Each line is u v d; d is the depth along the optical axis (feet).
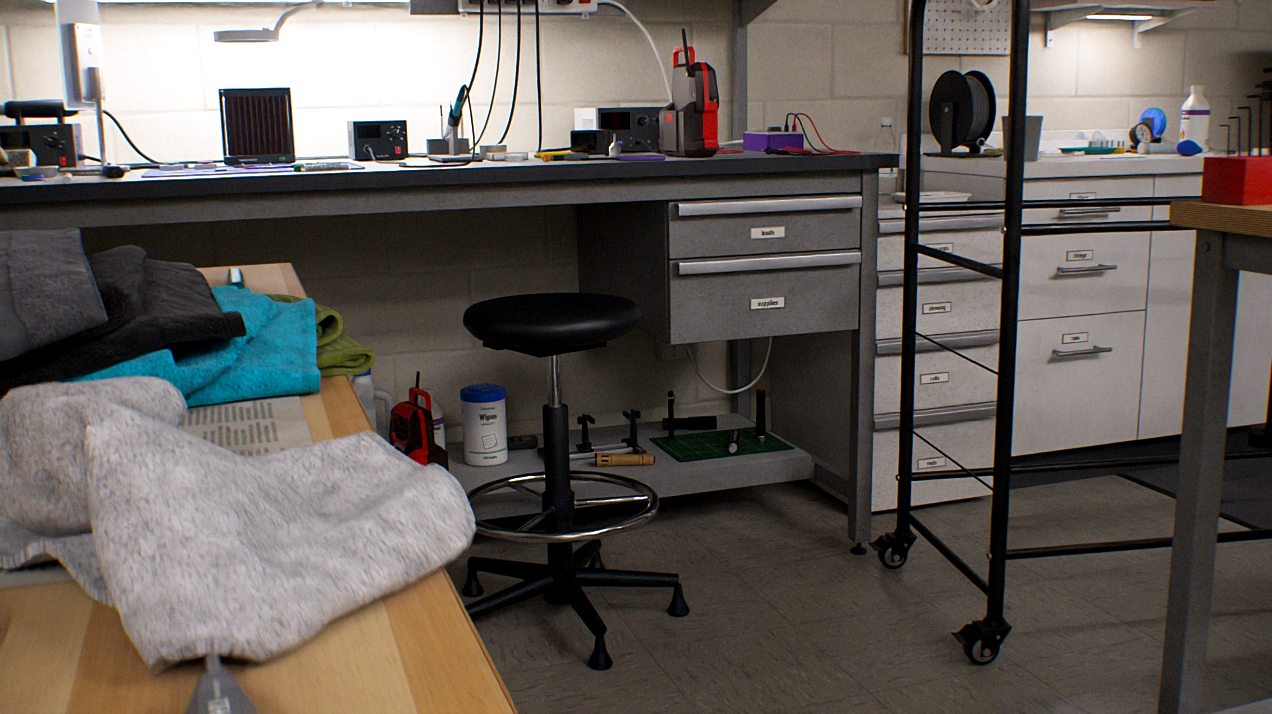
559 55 9.919
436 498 1.309
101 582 1.214
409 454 8.574
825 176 8.326
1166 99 11.987
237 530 1.132
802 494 10.407
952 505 10.041
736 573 8.678
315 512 1.340
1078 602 8.036
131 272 2.029
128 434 1.167
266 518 1.205
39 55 8.669
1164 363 10.467
